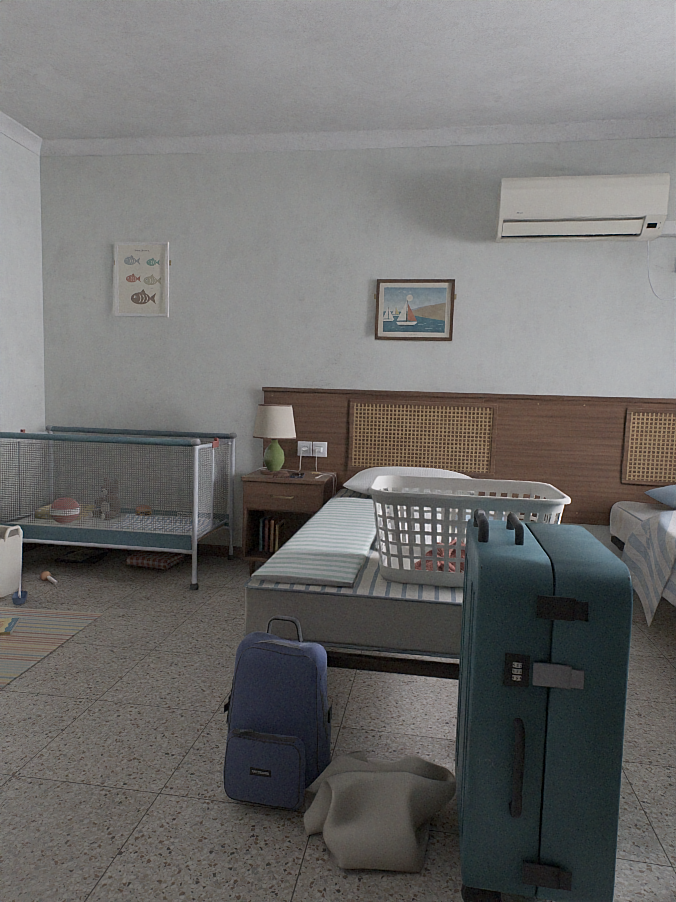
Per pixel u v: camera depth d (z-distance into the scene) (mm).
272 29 2504
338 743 1819
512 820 1175
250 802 1500
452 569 1845
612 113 3144
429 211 3447
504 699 1157
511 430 3459
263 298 3634
